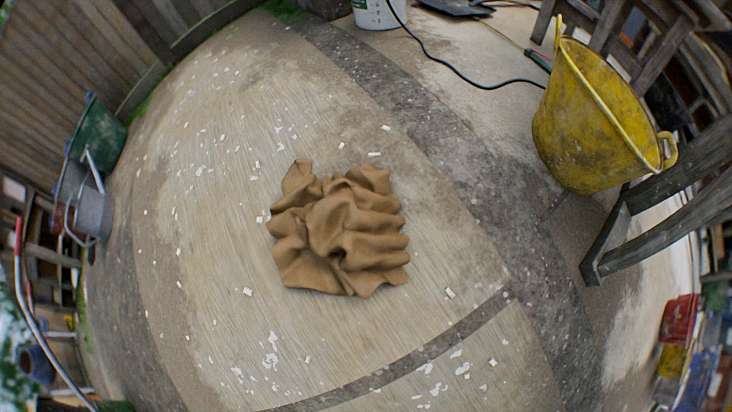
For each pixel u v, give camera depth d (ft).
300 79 1.729
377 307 1.170
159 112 2.213
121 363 1.164
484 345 1.028
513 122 1.371
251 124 1.653
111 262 1.619
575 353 0.861
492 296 1.103
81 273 1.902
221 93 1.902
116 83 1.695
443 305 1.128
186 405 1.024
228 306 1.263
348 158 1.431
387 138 1.438
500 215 1.218
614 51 0.627
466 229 1.222
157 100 2.421
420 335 1.099
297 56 1.862
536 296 1.054
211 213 1.471
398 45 1.727
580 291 0.987
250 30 2.390
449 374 1.009
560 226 1.133
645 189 0.639
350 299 1.199
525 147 1.308
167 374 1.131
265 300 1.249
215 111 1.818
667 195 0.385
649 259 0.815
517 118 1.377
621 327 0.767
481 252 1.176
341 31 1.929
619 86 0.611
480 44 1.661
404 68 1.617
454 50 1.647
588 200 1.134
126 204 1.794
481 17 1.854
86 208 1.185
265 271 1.298
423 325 1.113
